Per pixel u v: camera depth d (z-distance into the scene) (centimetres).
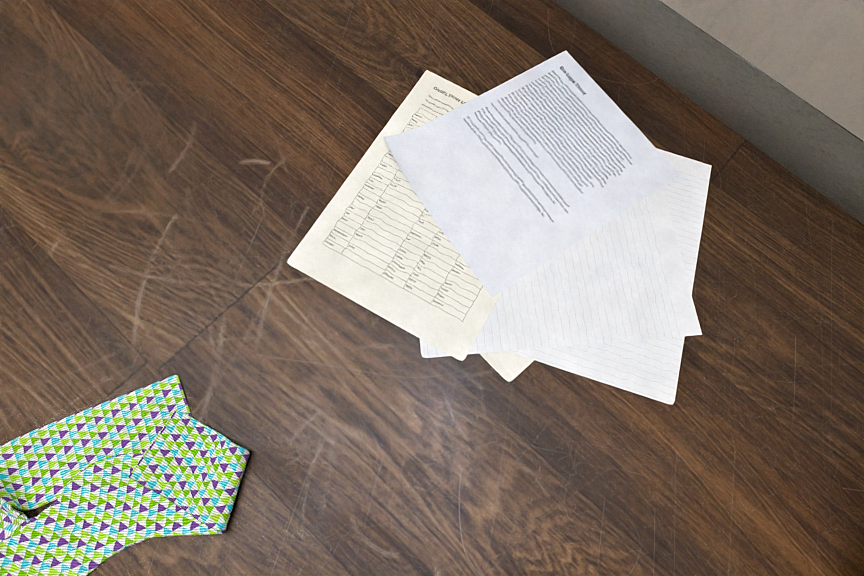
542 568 45.4
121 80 58.7
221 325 50.4
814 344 54.3
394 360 50.5
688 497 48.3
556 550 45.9
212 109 58.3
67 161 54.9
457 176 57.3
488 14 66.0
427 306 52.3
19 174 54.1
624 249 56.0
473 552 45.4
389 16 64.7
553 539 46.2
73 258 51.5
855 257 58.1
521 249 55.0
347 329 51.2
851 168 56.1
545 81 62.9
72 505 43.9
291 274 52.6
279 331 50.6
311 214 55.0
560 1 66.9
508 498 47.1
